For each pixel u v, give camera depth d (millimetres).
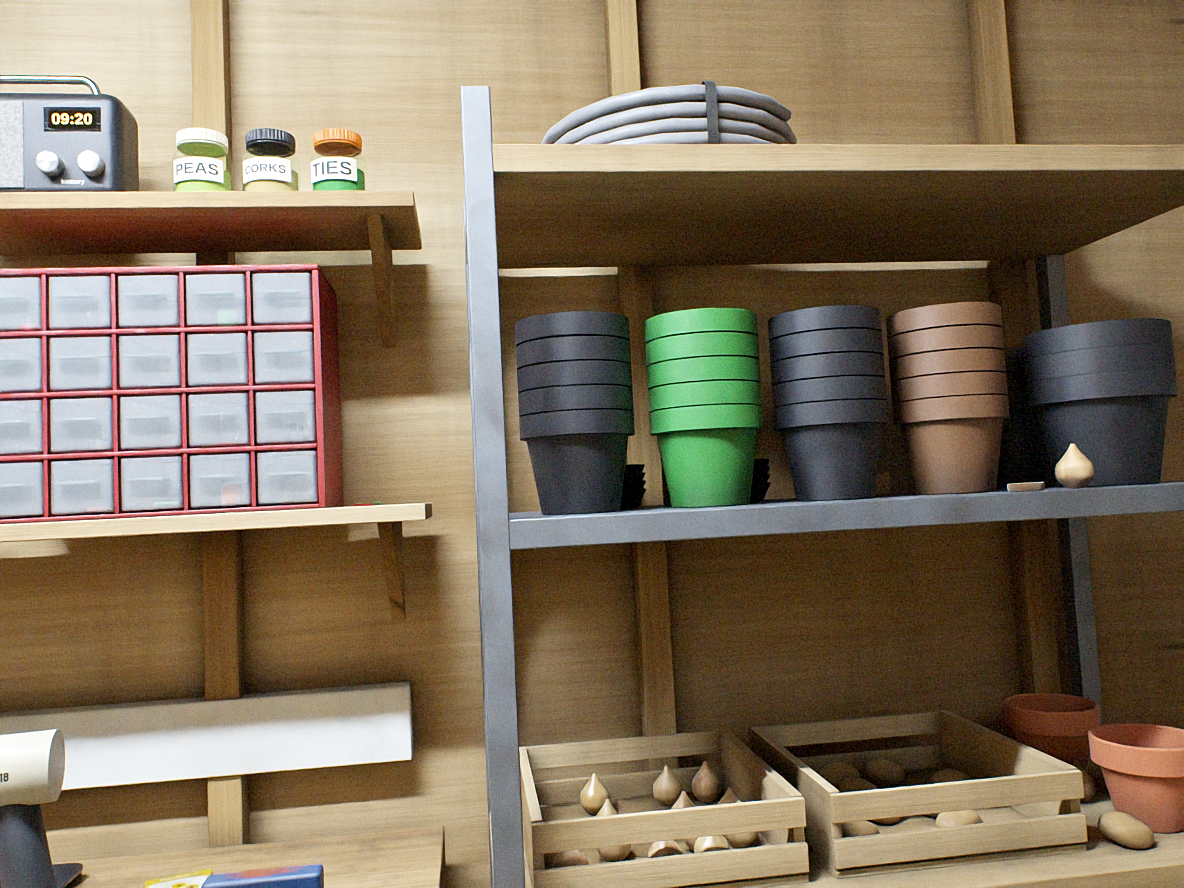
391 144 1362
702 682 1366
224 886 789
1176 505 1004
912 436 1085
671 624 1366
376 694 1260
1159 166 1031
